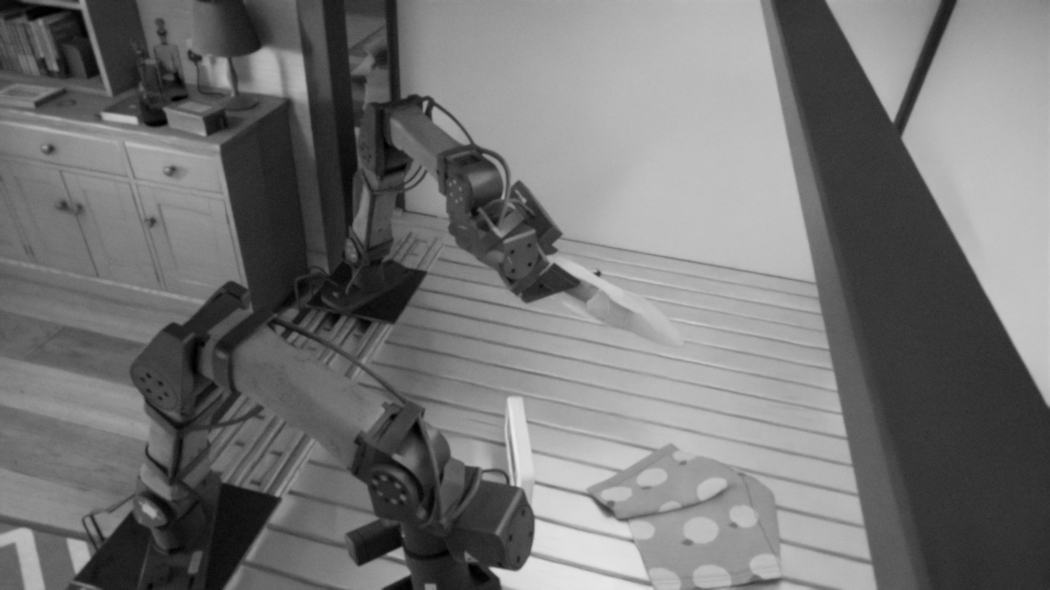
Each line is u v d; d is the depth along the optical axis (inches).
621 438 45.57
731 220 60.76
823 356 53.74
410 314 55.05
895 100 52.11
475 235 37.43
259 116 96.23
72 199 100.70
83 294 111.84
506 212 36.80
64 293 111.79
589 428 46.13
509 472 42.74
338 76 99.96
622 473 42.97
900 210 7.99
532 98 58.92
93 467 84.31
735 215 60.40
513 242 35.46
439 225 66.62
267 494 38.70
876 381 5.51
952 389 5.49
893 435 5.04
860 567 38.72
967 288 6.71
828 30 14.62
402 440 23.30
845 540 40.11
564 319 55.68
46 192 101.65
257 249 102.70
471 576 27.86
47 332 103.87
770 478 43.54
